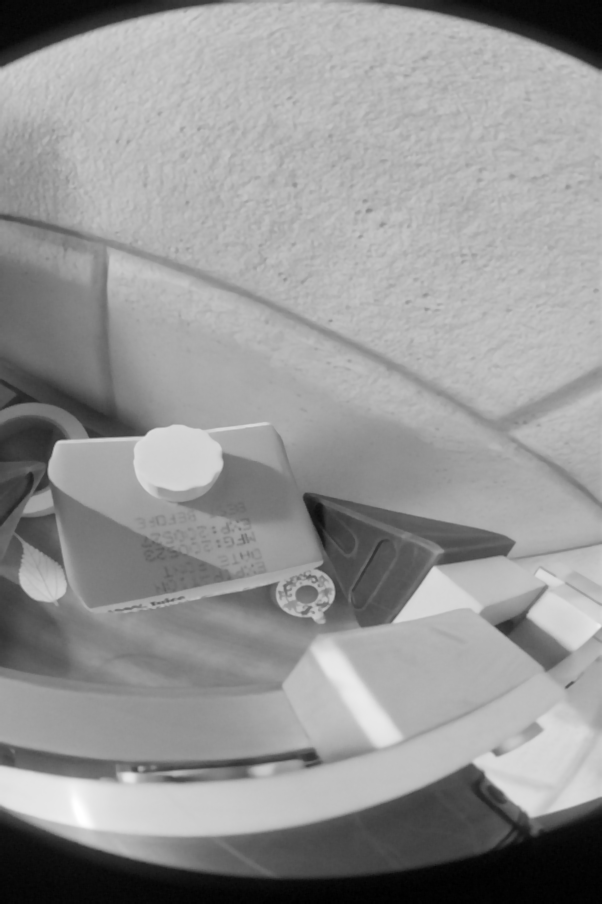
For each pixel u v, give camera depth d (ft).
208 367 0.543
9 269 0.426
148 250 0.349
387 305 0.337
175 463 0.243
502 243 0.222
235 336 0.459
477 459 0.525
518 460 0.490
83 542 0.211
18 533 0.628
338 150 0.184
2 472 0.180
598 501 0.503
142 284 0.409
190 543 0.248
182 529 0.251
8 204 0.275
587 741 0.202
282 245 0.305
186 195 0.263
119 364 0.621
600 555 0.624
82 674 0.501
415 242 0.257
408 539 0.201
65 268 0.404
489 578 0.166
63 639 0.538
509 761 0.290
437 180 0.187
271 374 0.510
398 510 0.808
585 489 0.486
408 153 0.170
